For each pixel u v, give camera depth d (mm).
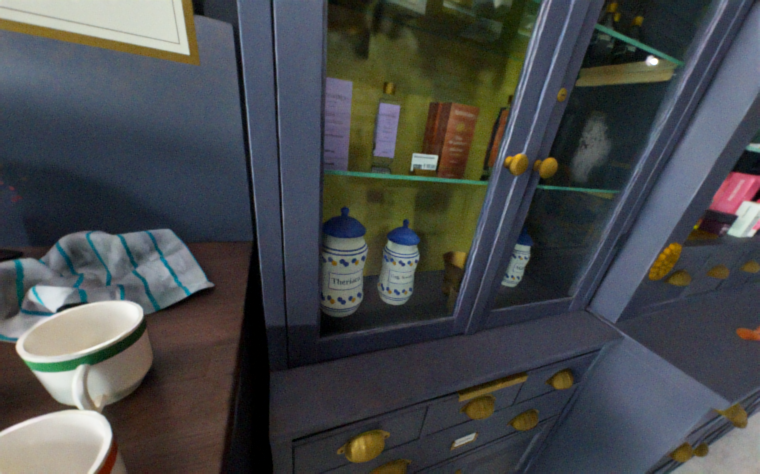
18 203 463
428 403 526
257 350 602
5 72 397
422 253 845
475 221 867
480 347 597
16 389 272
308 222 375
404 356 544
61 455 196
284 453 429
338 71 550
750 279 1076
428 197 762
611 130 687
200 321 388
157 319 380
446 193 778
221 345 355
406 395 466
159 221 550
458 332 617
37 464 188
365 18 528
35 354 242
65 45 406
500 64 667
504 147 443
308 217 372
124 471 194
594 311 799
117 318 294
